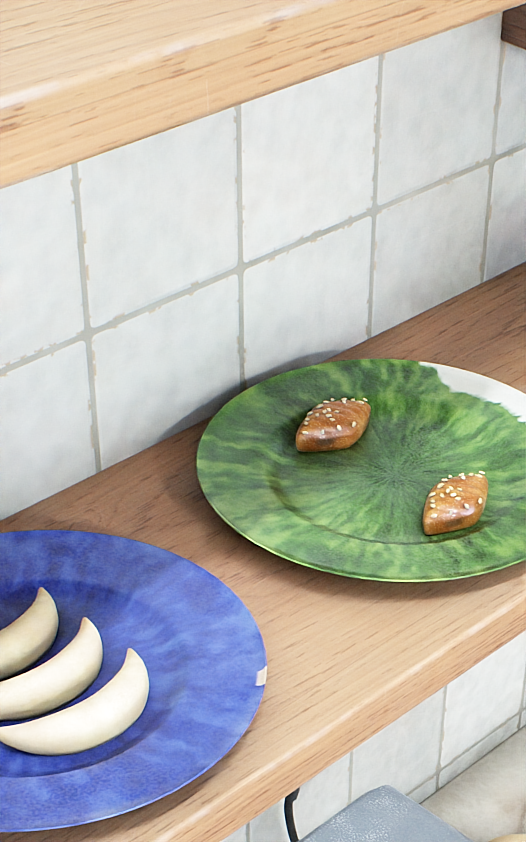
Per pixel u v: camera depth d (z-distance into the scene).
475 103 0.988
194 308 0.894
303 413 0.930
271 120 0.870
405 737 1.291
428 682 0.819
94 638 0.771
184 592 0.808
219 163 0.857
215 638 0.785
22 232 0.784
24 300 0.804
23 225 0.783
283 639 0.812
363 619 0.828
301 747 0.761
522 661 1.378
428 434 0.935
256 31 0.534
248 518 0.853
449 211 1.019
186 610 0.799
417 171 0.978
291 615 0.825
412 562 0.839
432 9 0.591
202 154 0.845
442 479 0.876
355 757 1.249
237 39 0.530
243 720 0.744
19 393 0.830
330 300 0.975
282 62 0.549
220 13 0.533
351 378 0.956
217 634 0.787
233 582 0.840
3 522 0.860
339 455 0.913
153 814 0.722
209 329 0.910
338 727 0.776
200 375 0.922
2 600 0.804
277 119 0.873
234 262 0.900
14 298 0.799
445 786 1.376
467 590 0.850
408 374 0.964
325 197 0.929
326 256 0.954
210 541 0.863
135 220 0.833
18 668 0.764
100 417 0.880
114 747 0.738
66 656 0.755
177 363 0.904
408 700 0.812
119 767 0.721
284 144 0.886
